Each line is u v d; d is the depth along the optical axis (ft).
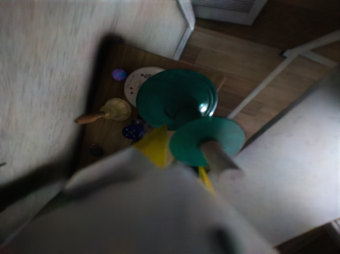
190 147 0.356
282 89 3.417
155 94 0.643
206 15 3.103
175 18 2.466
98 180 0.167
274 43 3.179
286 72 3.296
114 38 1.504
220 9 2.724
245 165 1.690
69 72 1.259
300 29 3.012
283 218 1.797
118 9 1.357
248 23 3.047
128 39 1.703
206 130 0.337
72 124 1.637
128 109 1.521
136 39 1.835
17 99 1.017
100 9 1.202
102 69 1.474
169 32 2.549
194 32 3.451
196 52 3.576
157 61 1.330
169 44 2.827
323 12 2.856
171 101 0.580
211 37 3.406
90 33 1.237
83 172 0.195
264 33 3.164
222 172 0.250
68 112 1.491
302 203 1.681
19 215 1.668
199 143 0.342
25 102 1.074
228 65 3.510
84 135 1.803
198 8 2.870
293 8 2.935
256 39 3.228
